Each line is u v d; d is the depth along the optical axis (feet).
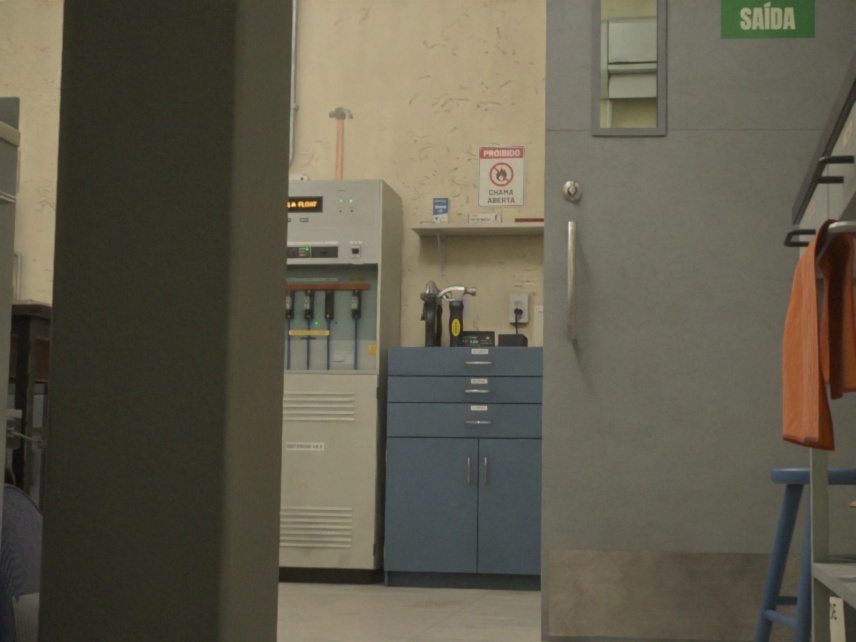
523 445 18.185
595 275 12.651
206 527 0.977
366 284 19.236
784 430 5.262
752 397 12.455
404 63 20.692
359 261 19.028
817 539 7.565
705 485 12.412
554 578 12.422
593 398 12.550
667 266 12.614
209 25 1.012
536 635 13.141
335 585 18.494
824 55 12.695
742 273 12.563
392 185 20.547
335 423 18.806
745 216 12.608
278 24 1.094
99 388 0.999
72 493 0.995
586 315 12.623
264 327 1.056
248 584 1.018
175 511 0.982
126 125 1.014
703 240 12.614
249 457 1.020
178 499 0.982
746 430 12.432
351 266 19.327
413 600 16.509
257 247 1.039
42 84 21.561
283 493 18.828
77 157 1.018
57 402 1.003
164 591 0.978
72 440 0.998
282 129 1.104
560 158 12.772
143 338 0.997
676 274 12.602
